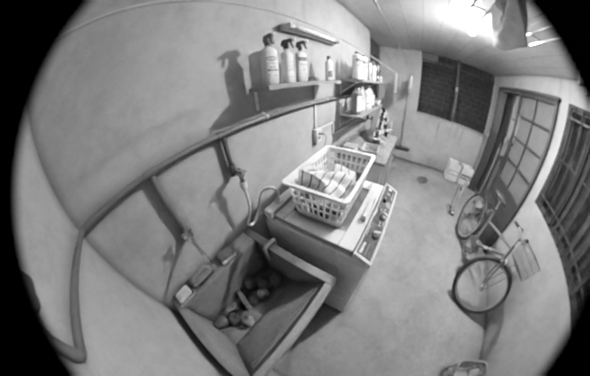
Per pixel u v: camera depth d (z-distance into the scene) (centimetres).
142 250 43.3
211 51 42.3
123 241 35.5
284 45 57.8
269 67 56.0
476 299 99.0
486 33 38.8
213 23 35.3
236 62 53.6
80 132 14.3
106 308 14.8
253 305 83.7
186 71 39.0
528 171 74.8
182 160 52.2
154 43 23.3
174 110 42.3
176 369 20.9
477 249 146.2
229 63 51.3
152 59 26.2
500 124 159.0
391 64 239.1
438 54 172.1
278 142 95.9
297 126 105.5
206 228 70.9
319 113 121.9
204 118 53.9
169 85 36.5
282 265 87.2
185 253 62.7
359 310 124.3
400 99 272.8
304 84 71.3
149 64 26.4
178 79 38.1
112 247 31.1
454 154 260.9
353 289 86.0
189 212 61.0
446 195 237.1
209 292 67.5
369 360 86.7
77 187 17.1
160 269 51.4
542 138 45.4
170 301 56.5
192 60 38.5
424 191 248.9
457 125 227.1
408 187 259.5
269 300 86.9
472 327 78.0
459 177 254.2
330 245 75.7
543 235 41.0
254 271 96.7
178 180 53.0
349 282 83.4
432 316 104.1
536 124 50.4
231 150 70.8
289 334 50.9
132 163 35.0
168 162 44.8
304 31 67.2
